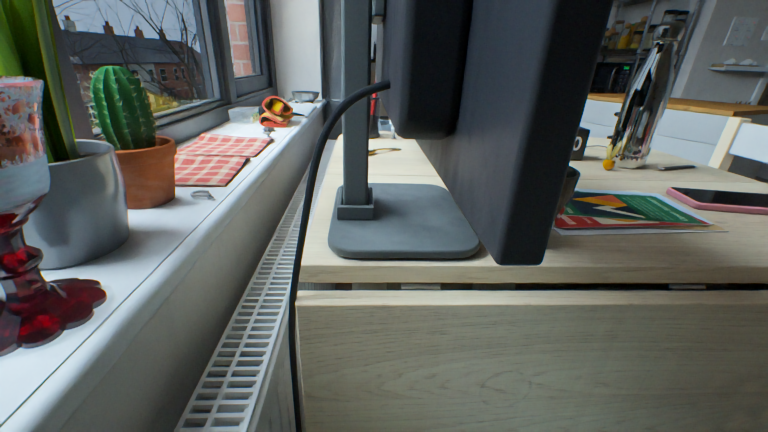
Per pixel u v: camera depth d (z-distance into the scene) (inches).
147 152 15.43
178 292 14.03
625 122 25.88
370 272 13.02
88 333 9.26
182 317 14.37
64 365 8.32
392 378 14.06
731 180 24.86
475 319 12.97
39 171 8.34
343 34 12.40
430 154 10.54
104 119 15.05
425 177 22.82
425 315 12.76
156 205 16.86
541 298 13.11
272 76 58.74
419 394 14.55
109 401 10.22
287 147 30.69
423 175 23.25
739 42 94.83
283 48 59.04
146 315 10.68
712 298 13.51
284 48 59.04
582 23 3.99
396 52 8.03
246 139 29.49
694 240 15.75
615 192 20.90
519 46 4.65
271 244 22.60
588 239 15.44
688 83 99.12
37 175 8.29
